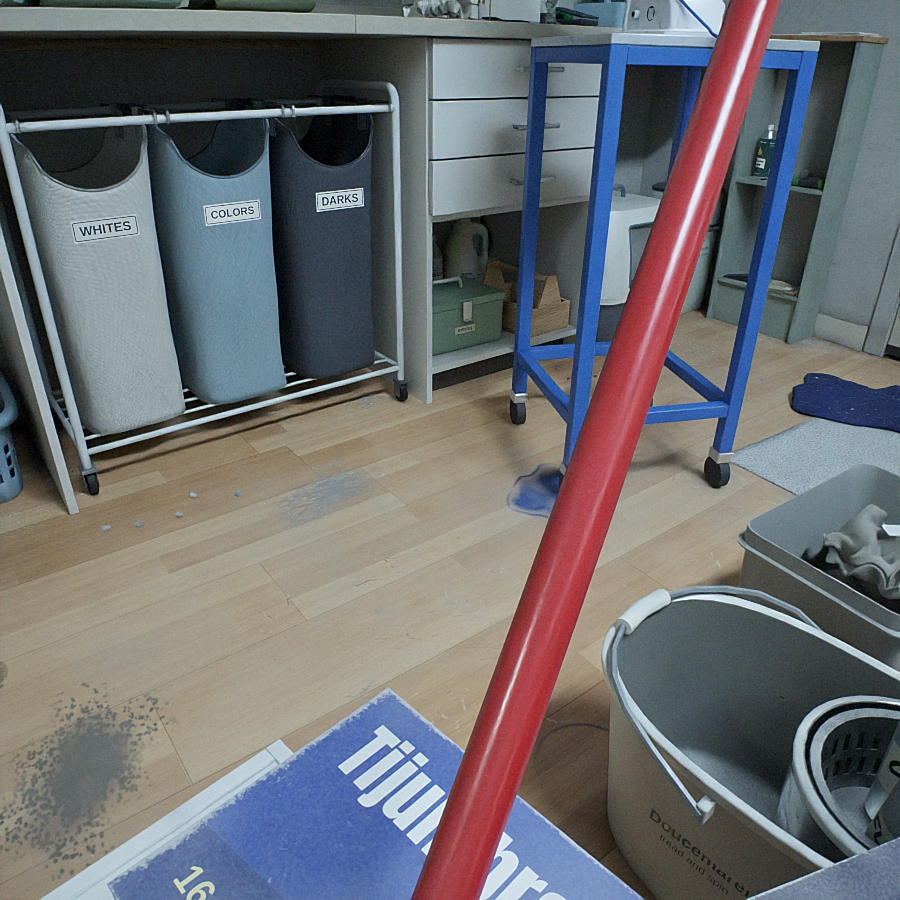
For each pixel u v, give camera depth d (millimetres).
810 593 944
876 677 774
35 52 1531
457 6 1618
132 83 1671
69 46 1546
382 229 1889
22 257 1677
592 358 1369
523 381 1792
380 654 1143
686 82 1524
